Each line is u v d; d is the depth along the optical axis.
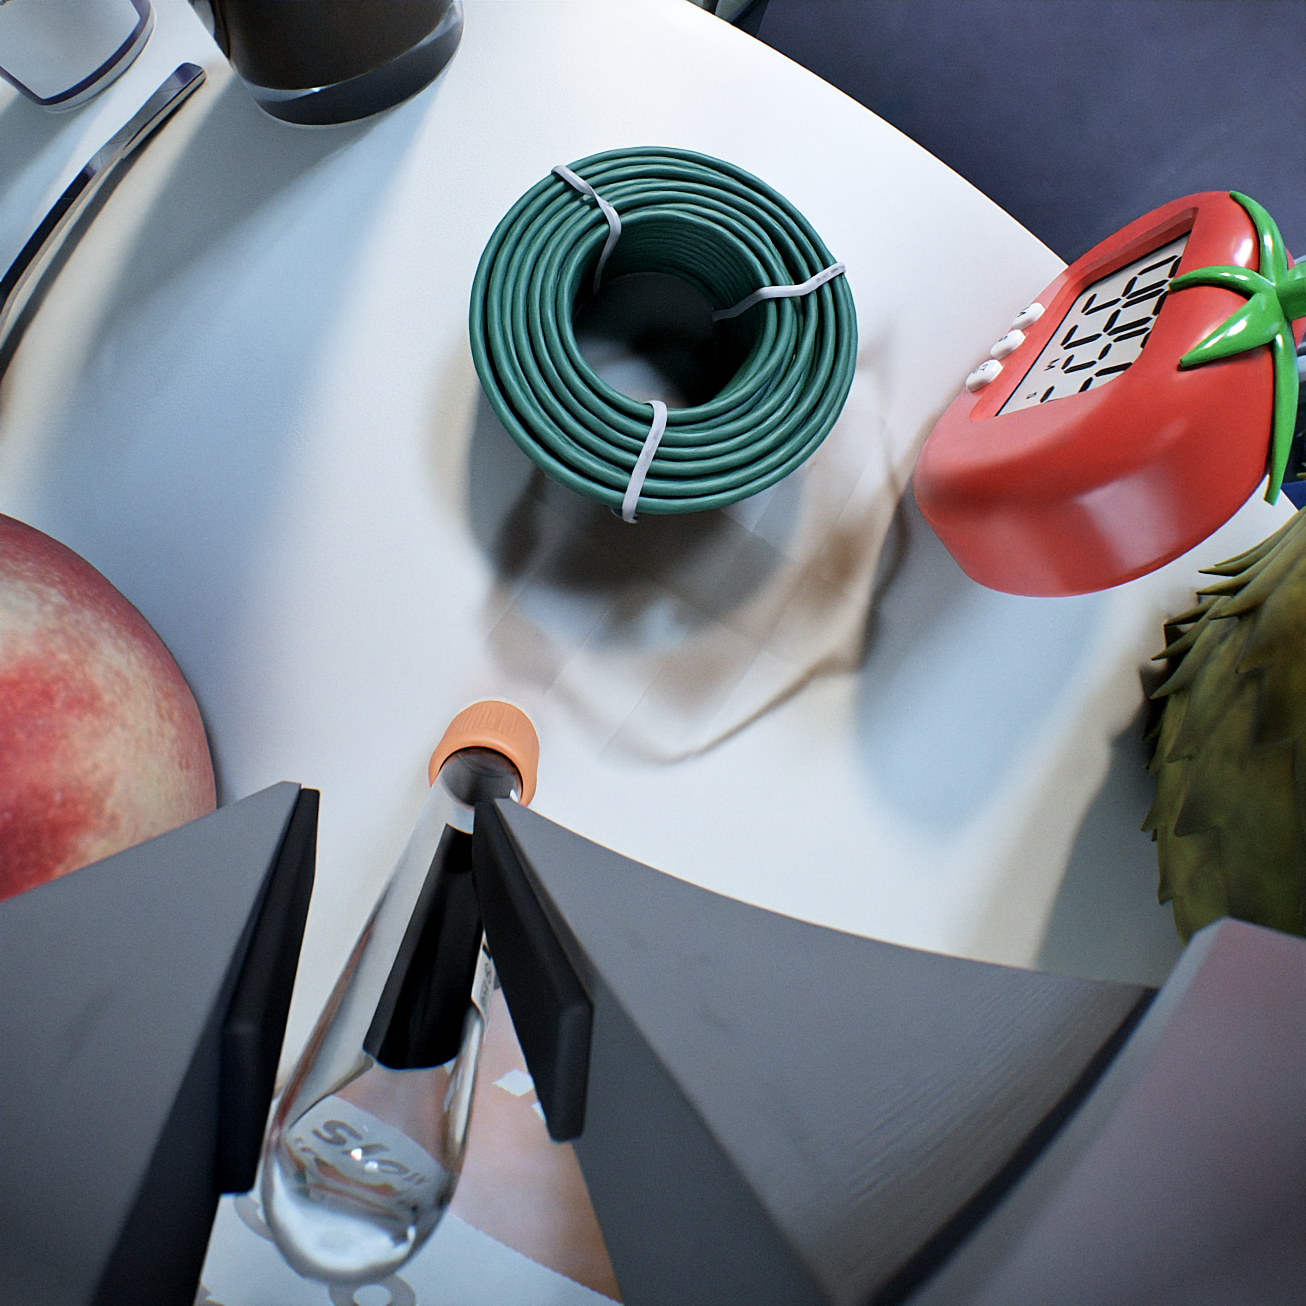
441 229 0.113
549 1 0.141
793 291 0.089
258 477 0.091
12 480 0.079
